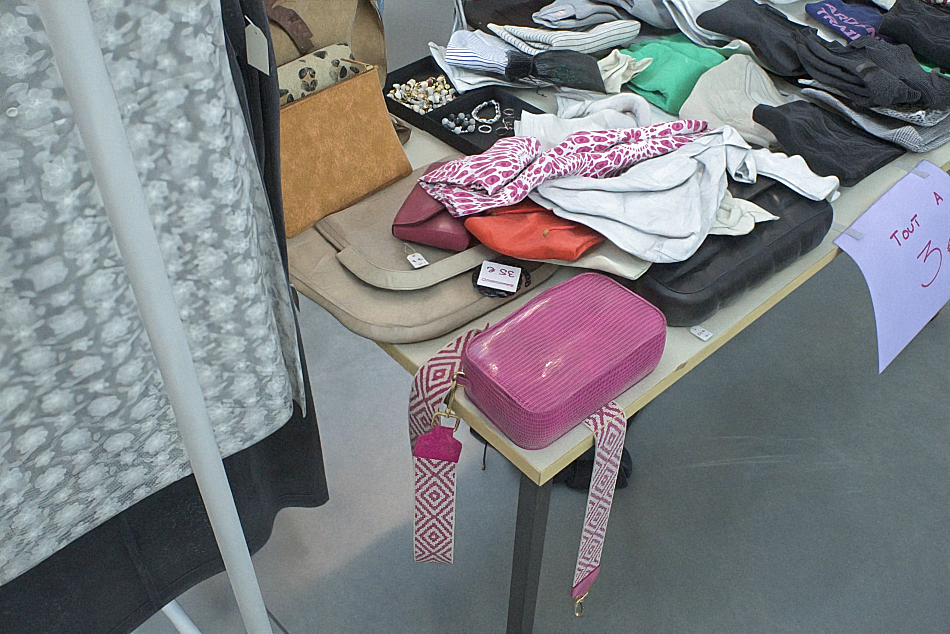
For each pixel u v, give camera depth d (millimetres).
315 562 1708
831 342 2194
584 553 1189
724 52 1625
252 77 904
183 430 703
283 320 1116
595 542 1196
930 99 1467
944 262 1419
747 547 1753
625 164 1328
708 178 1253
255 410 1023
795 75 1581
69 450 925
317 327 2195
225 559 837
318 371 2084
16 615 1062
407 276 1152
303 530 1760
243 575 858
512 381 971
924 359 2157
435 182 1238
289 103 1222
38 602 1078
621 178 1265
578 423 1018
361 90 1292
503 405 968
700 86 1481
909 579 1707
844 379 2101
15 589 1040
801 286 2352
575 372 985
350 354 2128
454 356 1086
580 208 1180
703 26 1618
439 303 1147
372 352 2134
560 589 1676
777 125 1361
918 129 1516
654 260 1104
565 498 1831
